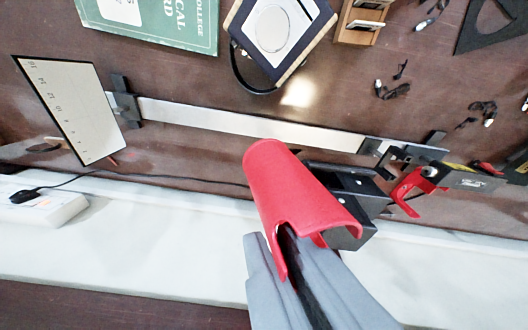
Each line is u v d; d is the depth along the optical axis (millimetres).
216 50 296
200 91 352
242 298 332
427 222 557
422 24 261
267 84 335
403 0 253
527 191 453
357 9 242
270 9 187
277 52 216
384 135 384
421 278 431
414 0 252
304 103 353
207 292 332
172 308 287
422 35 275
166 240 413
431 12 259
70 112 246
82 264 340
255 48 215
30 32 308
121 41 308
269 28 197
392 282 410
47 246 359
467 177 273
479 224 546
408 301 377
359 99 341
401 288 400
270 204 64
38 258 337
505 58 286
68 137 249
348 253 463
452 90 320
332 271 54
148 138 430
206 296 326
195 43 292
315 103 351
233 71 305
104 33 302
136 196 505
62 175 554
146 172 503
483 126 357
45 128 432
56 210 387
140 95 365
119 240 395
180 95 359
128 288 317
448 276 449
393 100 338
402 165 429
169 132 416
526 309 403
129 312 274
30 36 312
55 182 503
